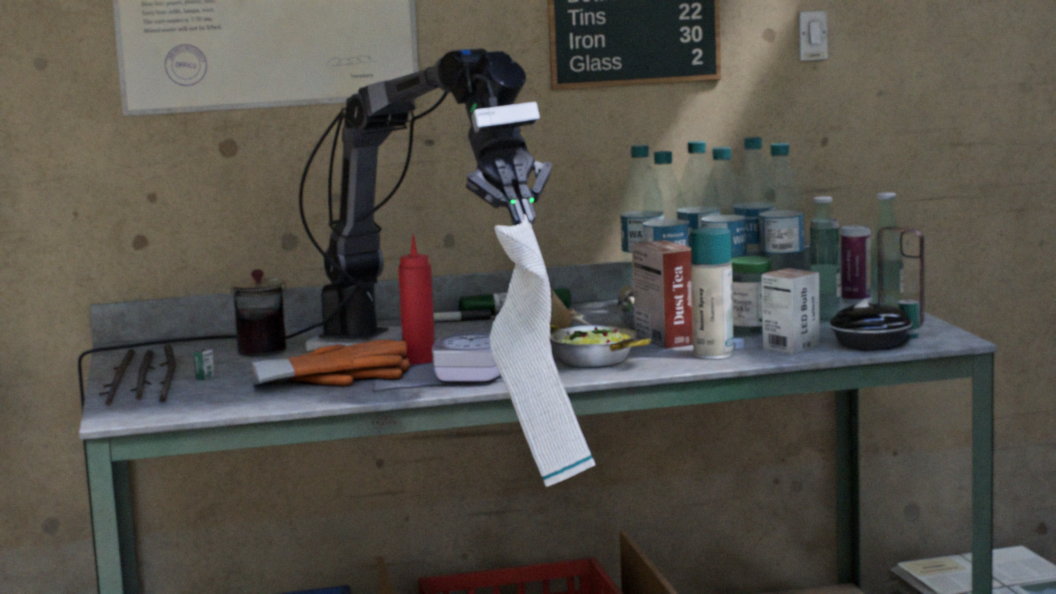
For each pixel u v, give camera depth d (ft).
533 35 10.560
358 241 9.696
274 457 10.704
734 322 9.728
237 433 8.532
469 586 10.676
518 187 8.236
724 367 9.031
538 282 8.114
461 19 10.456
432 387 8.892
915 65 11.084
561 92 10.657
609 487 11.177
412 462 10.885
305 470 10.757
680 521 11.318
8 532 10.459
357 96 9.238
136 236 10.300
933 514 11.675
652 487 11.237
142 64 10.118
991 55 11.175
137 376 9.410
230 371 9.428
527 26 10.543
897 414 11.491
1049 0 11.187
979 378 9.274
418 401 8.666
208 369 9.274
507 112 8.167
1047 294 11.554
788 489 11.430
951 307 11.432
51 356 10.325
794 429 11.363
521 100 10.616
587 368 9.140
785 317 9.237
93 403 8.879
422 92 8.956
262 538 10.779
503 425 10.961
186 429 8.479
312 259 10.533
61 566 10.560
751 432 11.306
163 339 10.292
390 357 9.042
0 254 10.162
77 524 10.534
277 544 10.805
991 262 11.432
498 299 10.487
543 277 8.104
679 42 10.721
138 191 10.256
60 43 10.020
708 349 9.194
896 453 11.540
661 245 9.612
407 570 11.005
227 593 10.797
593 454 11.116
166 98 10.179
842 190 11.135
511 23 10.520
